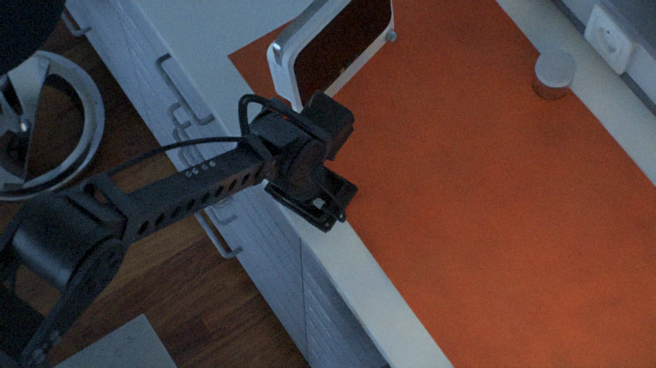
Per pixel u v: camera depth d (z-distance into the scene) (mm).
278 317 2289
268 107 1399
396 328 1547
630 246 1597
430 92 1700
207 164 1236
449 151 1659
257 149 1298
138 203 1117
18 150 2467
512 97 1696
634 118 1682
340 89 1702
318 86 1634
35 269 1022
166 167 2539
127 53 2221
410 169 1647
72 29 2445
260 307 2402
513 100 1694
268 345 2367
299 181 1391
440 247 1596
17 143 2471
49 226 1012
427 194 1630
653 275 1579
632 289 1570
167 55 1815
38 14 2037
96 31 2416
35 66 2568
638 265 1585
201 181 1201
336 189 1531
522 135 1670
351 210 1620
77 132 2575
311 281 1822
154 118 2344
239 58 1725
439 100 1694
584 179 1640
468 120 1680
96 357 1548
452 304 1561
